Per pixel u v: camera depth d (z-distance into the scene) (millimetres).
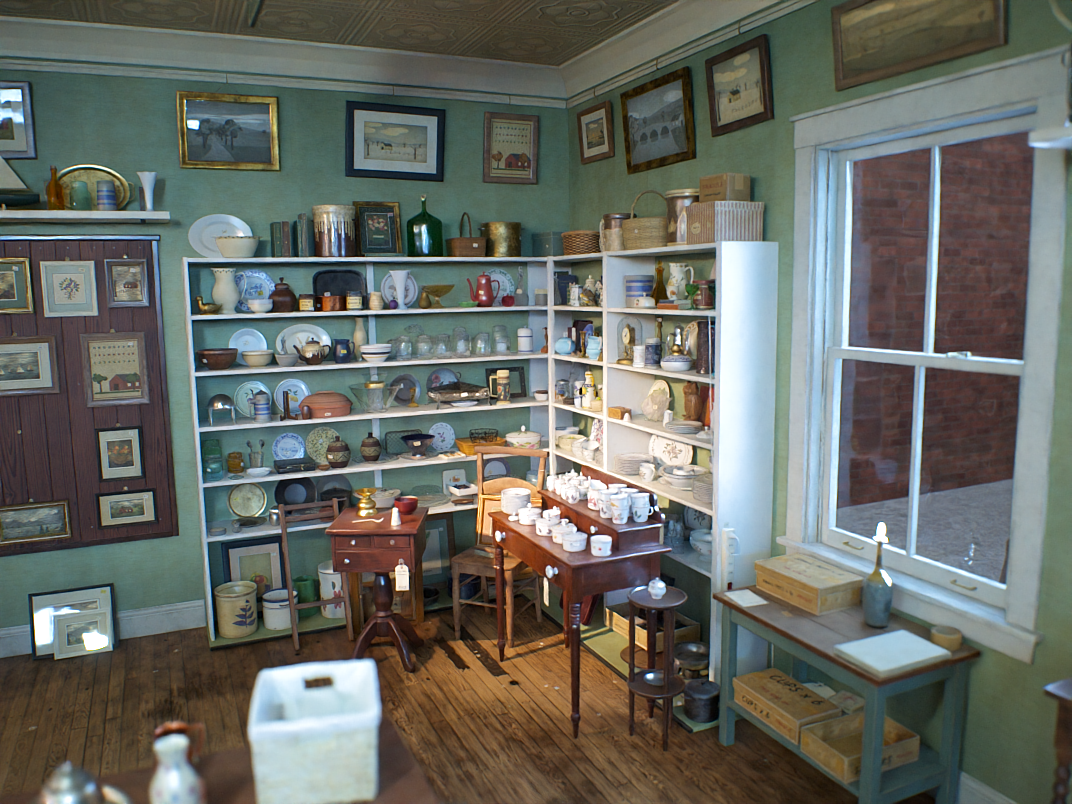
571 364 5288
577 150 5023
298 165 4480
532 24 4098
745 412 3510
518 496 3894
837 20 3022
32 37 3850
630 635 3319
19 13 3709
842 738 2948
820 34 3170
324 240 4362
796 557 3327
